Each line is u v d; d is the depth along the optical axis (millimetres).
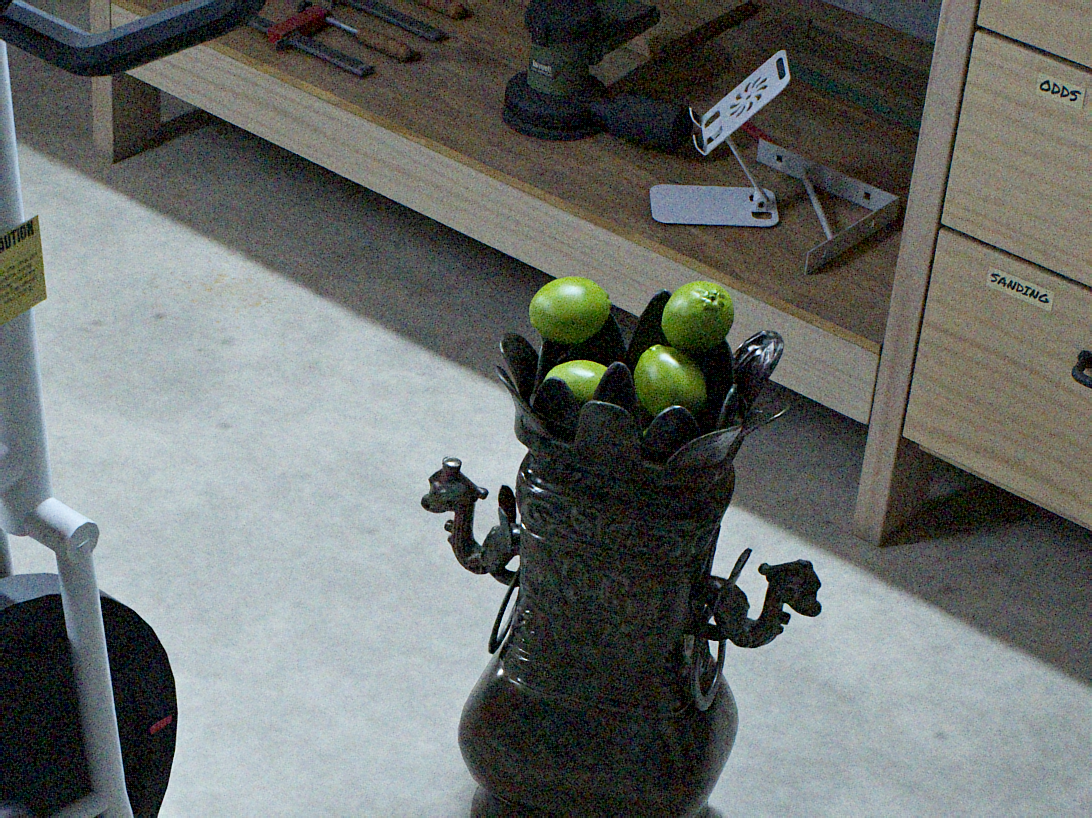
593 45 3381
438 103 3451
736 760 2906
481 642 3047
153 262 3630
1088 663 3033
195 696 2972
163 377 3429
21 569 3135
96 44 1829
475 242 3678
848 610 3098
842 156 3365
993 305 2927
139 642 2345
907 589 3128
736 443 2513
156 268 3619
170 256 3642
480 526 3207
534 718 2692
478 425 3360
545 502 2558
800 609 2593
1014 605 3108
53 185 3776
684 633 2622
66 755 2360
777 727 2946
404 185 3449
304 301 3564
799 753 2915
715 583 2615
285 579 3127
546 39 3327
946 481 3285
